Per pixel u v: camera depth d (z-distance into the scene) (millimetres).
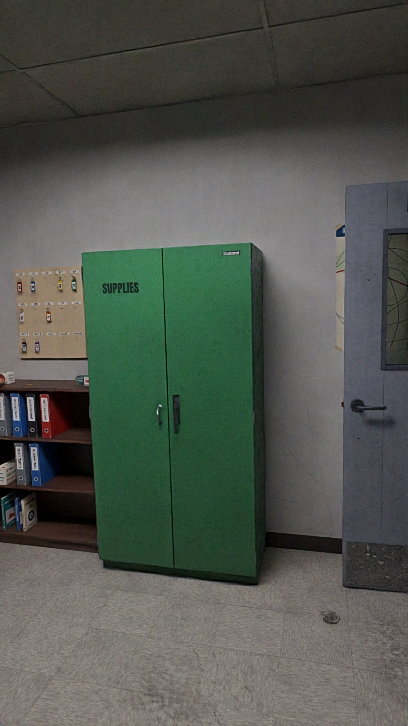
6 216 3103
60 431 3001
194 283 2378
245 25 1987
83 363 3101
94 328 2543
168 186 2816
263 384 2797
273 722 1718
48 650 2110
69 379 3142
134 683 1912
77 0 1795
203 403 2446
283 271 2716
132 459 2587
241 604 2393
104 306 2513
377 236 2252
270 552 2880
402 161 2496
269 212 2694
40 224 3051
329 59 2288
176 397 2475
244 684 1892
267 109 2627
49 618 2326
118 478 2622
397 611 2306
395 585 2444
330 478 2800
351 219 2267
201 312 2388
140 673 1963
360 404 2361
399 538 2411
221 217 2763
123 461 2602
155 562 2632
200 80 2467
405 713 1739
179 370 2456
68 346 3090
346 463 2419
